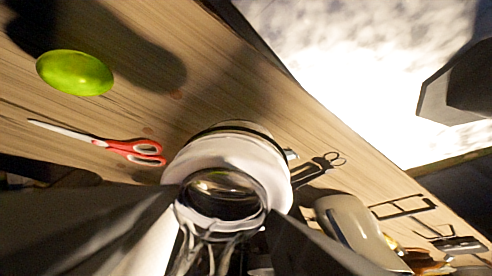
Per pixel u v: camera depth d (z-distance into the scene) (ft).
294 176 1.029
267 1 0.712
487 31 0.757
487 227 7.212
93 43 0.567
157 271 0.885
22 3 0.497
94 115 0.786
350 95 1.002
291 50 0.842
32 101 0.743
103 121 0.810
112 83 0.595
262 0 0.710
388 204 1.294
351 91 0.984
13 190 5.791
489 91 0.788
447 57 0.837
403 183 1.085
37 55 0.602
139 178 1.164
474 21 0.733
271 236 0.192
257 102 0.704
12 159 1.061
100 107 0.752
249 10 0.736
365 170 1.003
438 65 0.865
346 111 1.081
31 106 0.763
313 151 0.903
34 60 0.615
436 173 4.586
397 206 1.311
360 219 1.027
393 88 0.961
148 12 0.501
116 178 1.176
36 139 0.919
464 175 4.323
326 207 1.159
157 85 0.666
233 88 0.663
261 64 0.595
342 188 1.156
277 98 0.687
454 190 4.455
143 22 0.519
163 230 1.031
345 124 0.782
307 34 0.791
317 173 0.987
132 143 0.879
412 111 1.063
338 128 0.785
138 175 1.138
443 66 0.868
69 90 0.510
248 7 0.729
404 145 1.274
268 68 0.603
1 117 0.816
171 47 0.566
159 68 0.618
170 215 1.128
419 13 0.721
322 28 0.772
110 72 0.573
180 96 0.694
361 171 1.012
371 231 0.977
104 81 0.550
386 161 0.938
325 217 1.127
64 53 0.471
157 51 0.577
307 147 0.883
